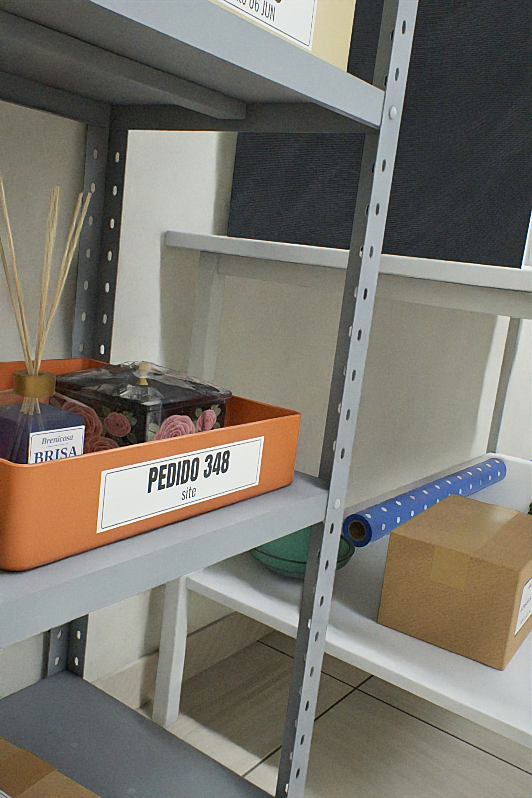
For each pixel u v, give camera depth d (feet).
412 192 3.155
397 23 2.269
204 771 3.000
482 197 2.988
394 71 2.311
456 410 7.047
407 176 3.163
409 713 4.383
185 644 3.966
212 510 2.216
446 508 3.943
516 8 2.861
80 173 3.144
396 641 3.453
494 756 4.094
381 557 4.420
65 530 1.743
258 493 2.377
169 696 3.946
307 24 2.091
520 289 2.617
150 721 3.266
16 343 3.062
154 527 2.003
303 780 2.812
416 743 4.113
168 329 3.749
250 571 4.008
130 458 1.869
